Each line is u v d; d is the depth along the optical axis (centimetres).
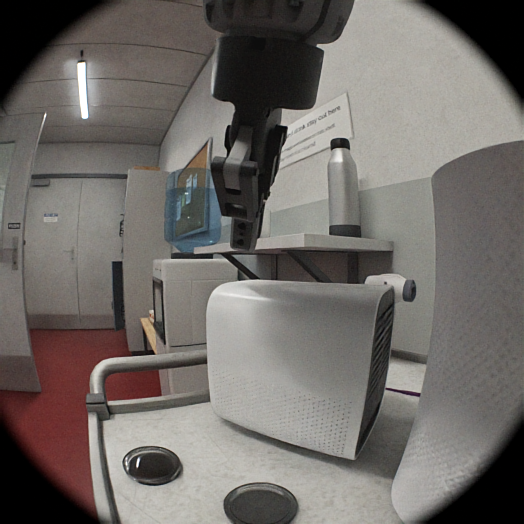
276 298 21.8
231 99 14.6
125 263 233.6
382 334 20.4
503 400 6.9
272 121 17.2
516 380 6.6
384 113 55.5
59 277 301.8
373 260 62.1
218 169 14.8
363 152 63.0
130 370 33.2
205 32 149.2
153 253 247.1
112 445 19.0
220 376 24.1
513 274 7.4
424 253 49.8
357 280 66.0
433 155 45.8
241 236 22.5
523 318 6.8
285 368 20.2
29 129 125.8
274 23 10.7
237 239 22.8
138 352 238.7
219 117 152.7
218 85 14.7
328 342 18.3
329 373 18.2
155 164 370.4
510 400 6.6
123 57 160.6
